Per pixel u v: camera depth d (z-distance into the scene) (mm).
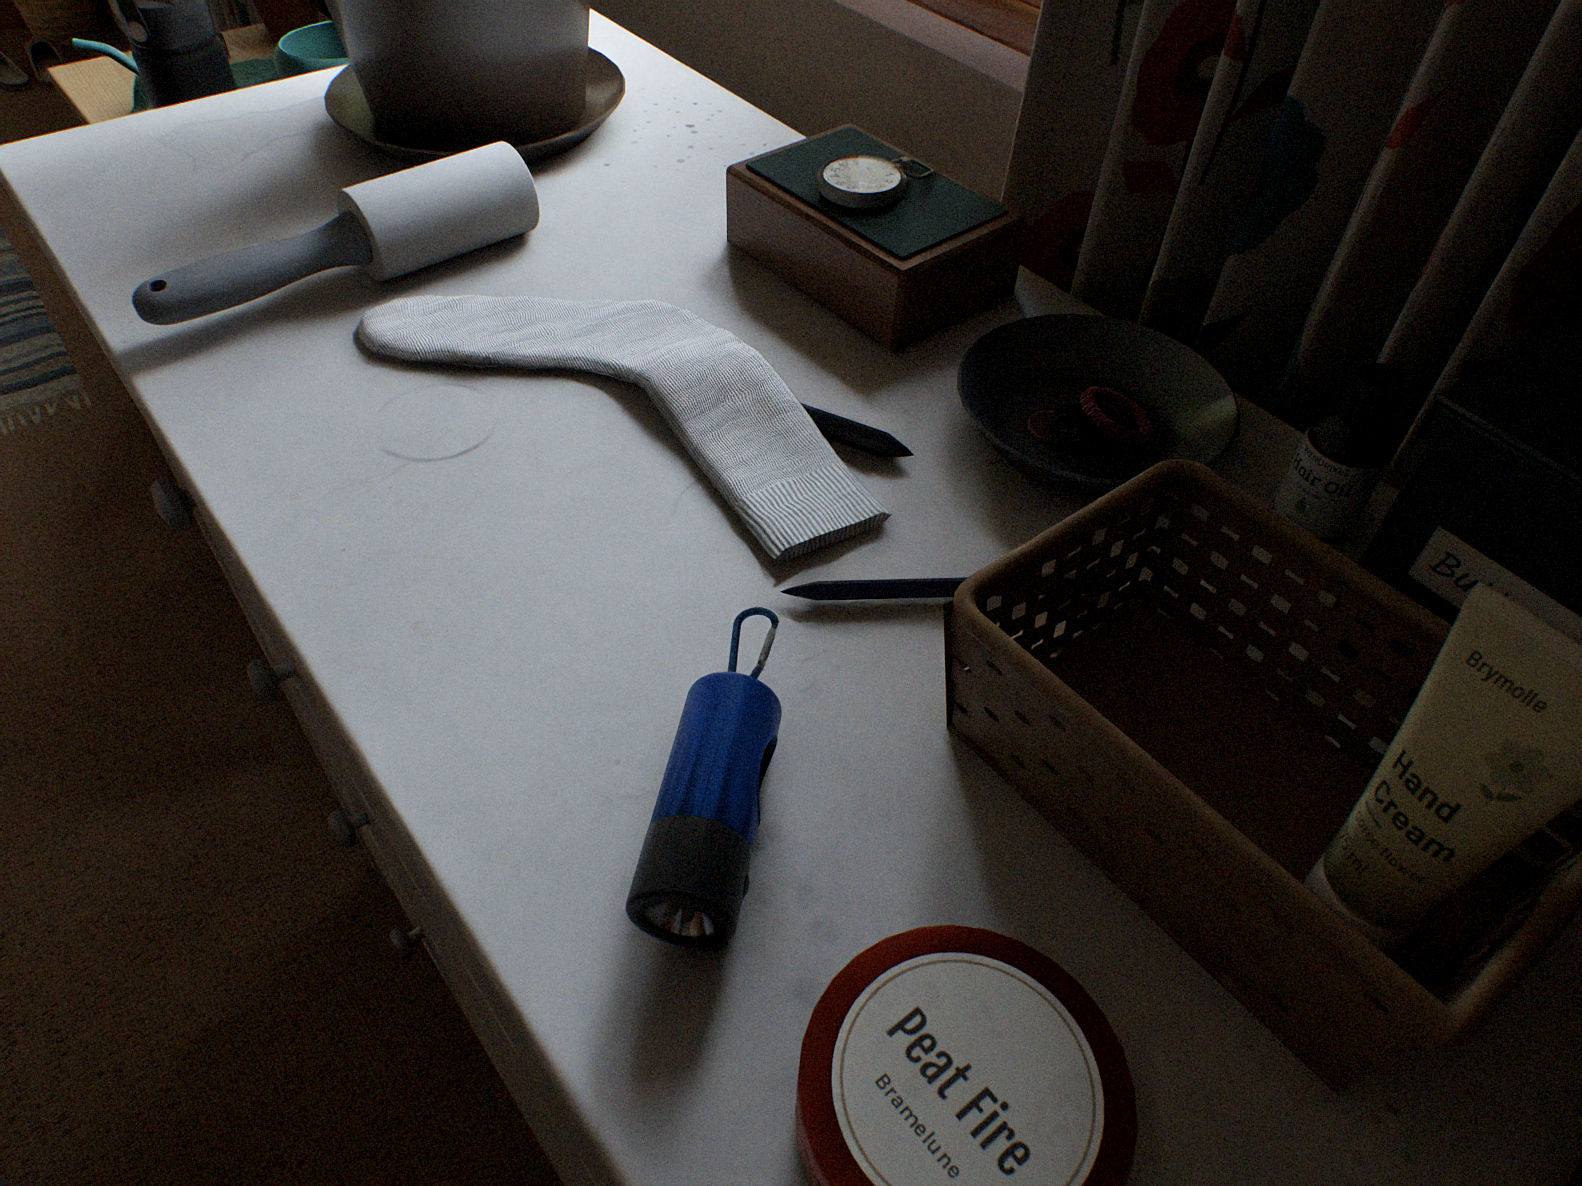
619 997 349
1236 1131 327
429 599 462
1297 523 497
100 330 587
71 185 692
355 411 546
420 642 446
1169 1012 351
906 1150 288
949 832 394
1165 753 416
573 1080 331
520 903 370
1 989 1296
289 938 1350
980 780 409
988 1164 286
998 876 382
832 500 500
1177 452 534
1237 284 565
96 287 614
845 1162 286
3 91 2936
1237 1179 318
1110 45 606
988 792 406
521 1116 1218
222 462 517
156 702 1587
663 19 1050
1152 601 466
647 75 834
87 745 1533
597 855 383
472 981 734
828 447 525
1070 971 359
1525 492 356
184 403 546
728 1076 333
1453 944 367
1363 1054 315
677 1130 322
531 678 435
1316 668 414
